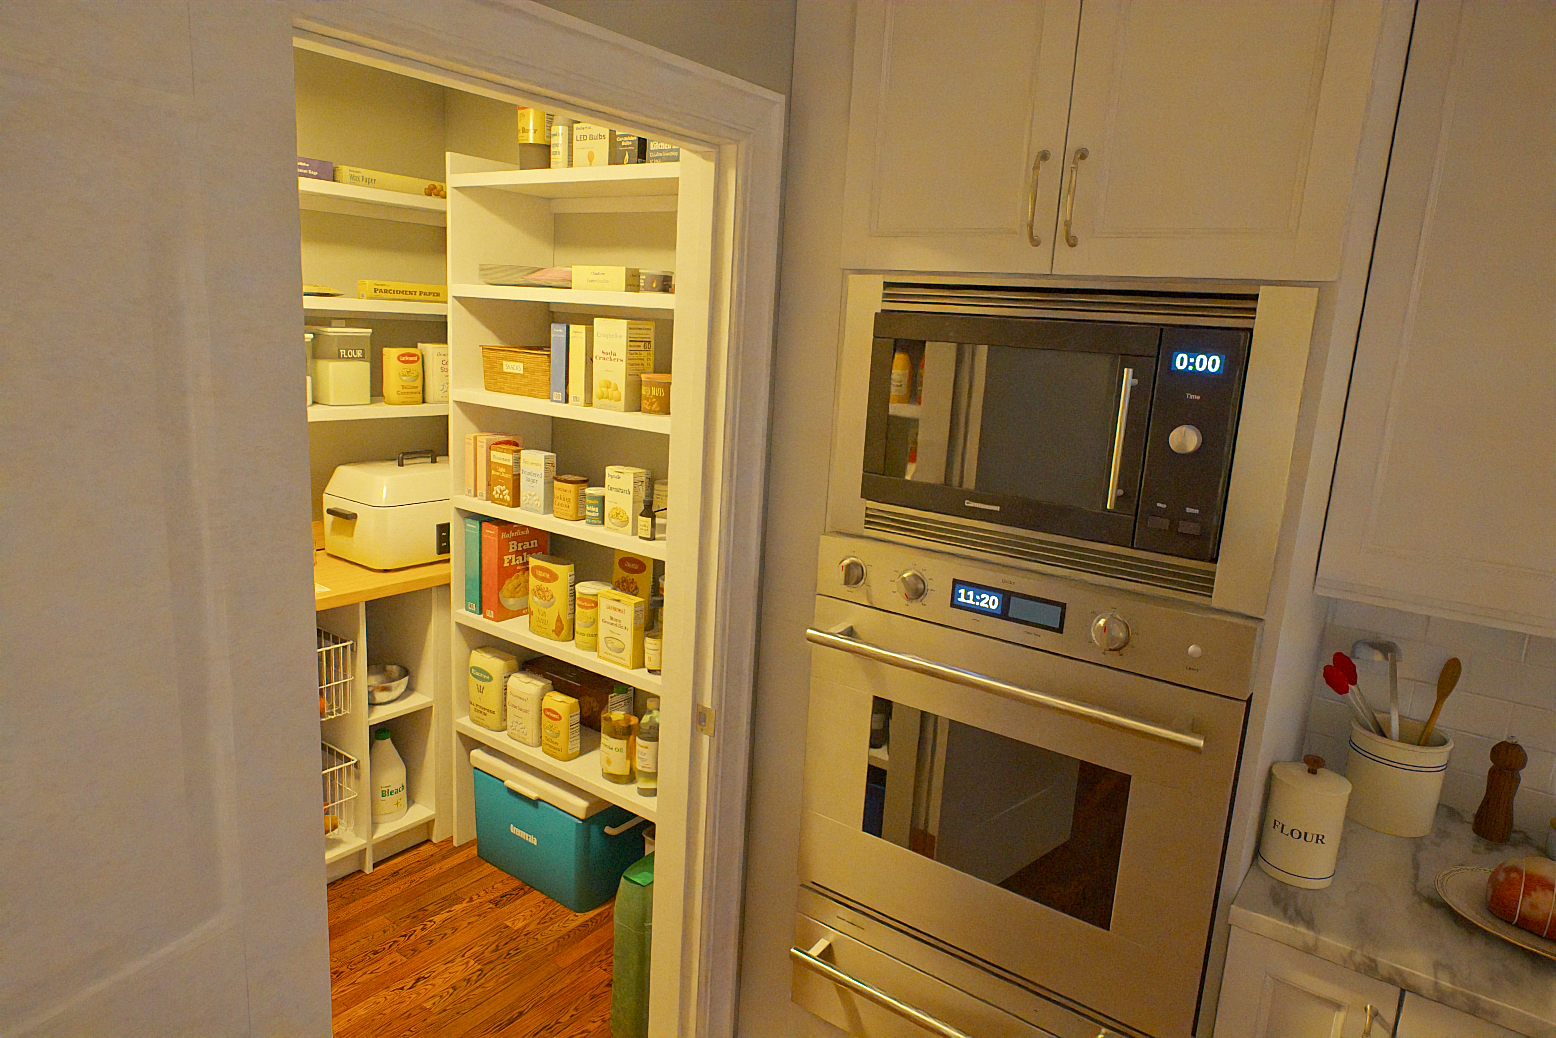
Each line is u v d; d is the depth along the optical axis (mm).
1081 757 1568
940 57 1596
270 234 1033
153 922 1029
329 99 2986
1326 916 1461
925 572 1691
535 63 1311
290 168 1043
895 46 1640
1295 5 1298
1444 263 1488
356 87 3047
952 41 1581
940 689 1704
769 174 1748
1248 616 1440
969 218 1603
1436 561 1538
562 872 2864
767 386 1832
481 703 3016
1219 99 1365
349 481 2986
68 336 876
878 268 1705
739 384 1782
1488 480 1491
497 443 2872
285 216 1045
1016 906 1673
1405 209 1501
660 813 2025
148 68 902
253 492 1058
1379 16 1239
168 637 999
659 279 2387
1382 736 1795
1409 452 1546
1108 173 1464
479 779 3040
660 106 1512
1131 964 1565
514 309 2994
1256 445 1391
